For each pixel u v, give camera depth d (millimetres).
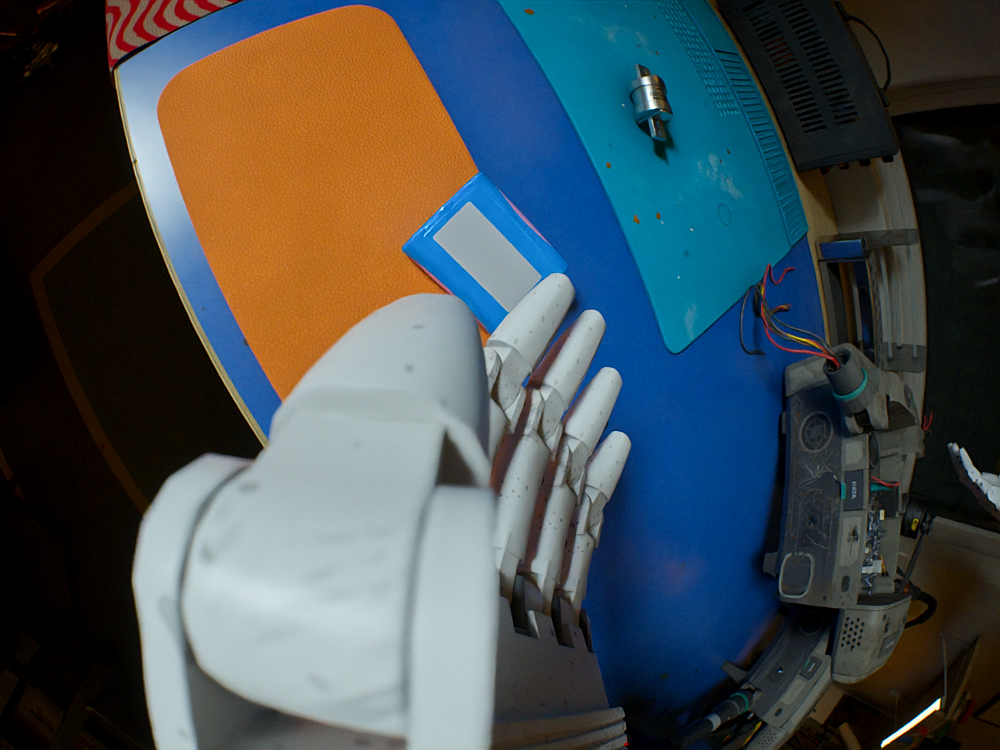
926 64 147
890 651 155
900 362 383
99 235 560
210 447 758
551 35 199
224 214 143
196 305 146
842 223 433
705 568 337
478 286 179
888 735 490
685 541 311
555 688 59
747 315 314
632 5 226
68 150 448
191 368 723
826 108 266
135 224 607
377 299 180
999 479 161
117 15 74
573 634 83
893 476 253
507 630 60
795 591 245
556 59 203
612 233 237
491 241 174
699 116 265
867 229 395
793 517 283
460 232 170
